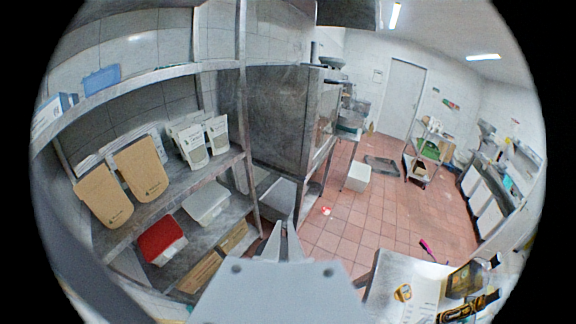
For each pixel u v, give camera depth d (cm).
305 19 125.7
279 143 74.4
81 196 13.7
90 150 26.4
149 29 30.6
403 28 153.3
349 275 95.9
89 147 25.7
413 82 251.0
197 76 63.9
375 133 352.4
